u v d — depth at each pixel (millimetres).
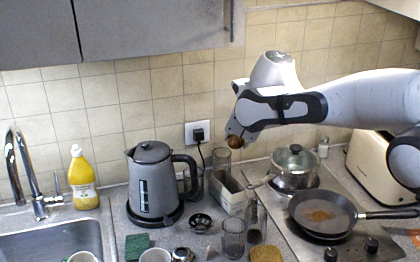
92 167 1251
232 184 1333
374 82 704
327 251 1097
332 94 763
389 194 1259
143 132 1328
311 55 1362
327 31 1333
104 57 864
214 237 1188
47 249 1271
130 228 1223
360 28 1363
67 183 1344
